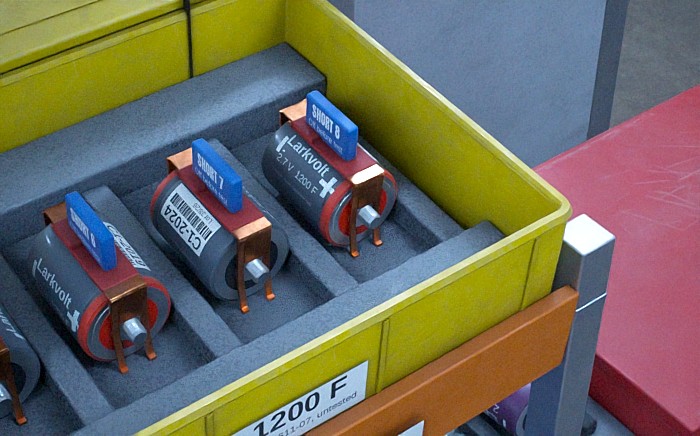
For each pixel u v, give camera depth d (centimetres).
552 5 167.7
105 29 83.0
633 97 284.6
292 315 77.8
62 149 83.2
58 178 81.1
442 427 77.6
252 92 88.6
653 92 286.2
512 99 173.2
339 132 78.1
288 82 89.7
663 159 140.7
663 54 298.8
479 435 115.2
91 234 70.2
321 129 79.9
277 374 63.9
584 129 188.4
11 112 81.6
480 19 160.0
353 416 70.7
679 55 298.5
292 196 81.3
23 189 80.1
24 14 82.8
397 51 153.4
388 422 72.6
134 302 71.1
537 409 88.2
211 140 86.3
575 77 179.8
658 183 137.3
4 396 67.7
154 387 73.1
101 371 73.7
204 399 62.1
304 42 91.7
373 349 69.0
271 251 77.0
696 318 120.9
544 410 87.5
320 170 79.5
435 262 77.5
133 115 86.1
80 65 82.9
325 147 79.9
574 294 78.5
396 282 76.0
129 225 79.9
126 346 73.7
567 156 141.0
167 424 60.9
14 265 79.5
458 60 161.5
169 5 85.3
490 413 115.9
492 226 80.1
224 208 75.3
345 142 78.0
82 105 85.1
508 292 75.0
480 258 70.4
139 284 70.6
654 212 133.4
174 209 77.0
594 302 80.7
